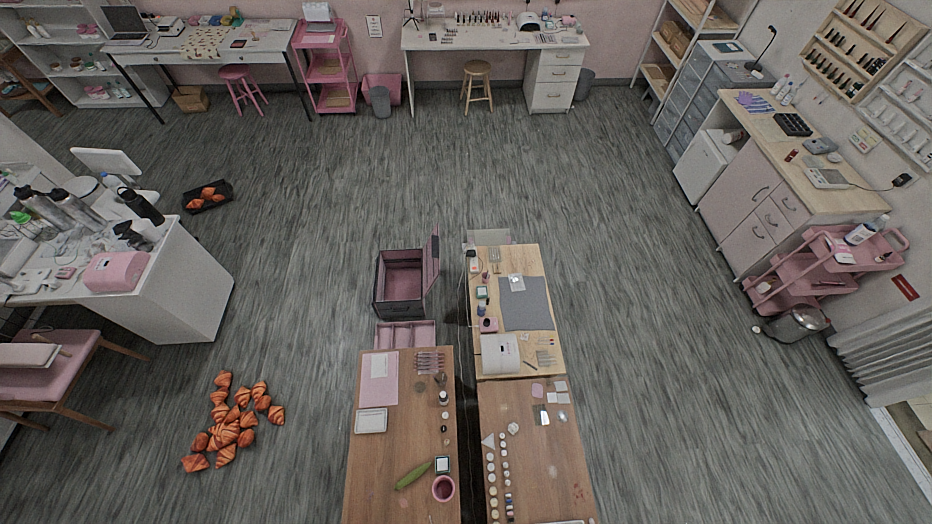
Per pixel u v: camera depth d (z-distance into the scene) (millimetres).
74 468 2073
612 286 2839
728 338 2616
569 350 2538
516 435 1812
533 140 3824
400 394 1910
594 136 3886
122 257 1864
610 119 4063
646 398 2367
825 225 2312
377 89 3874
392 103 4086
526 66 4111
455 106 4133
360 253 2959
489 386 1944
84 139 3665
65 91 3804
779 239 2450
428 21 3643
